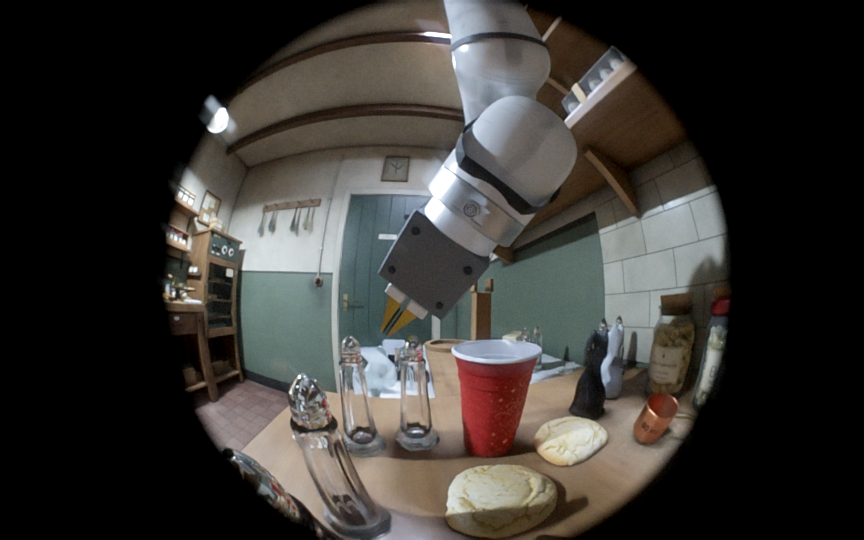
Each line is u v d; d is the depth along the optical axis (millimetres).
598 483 60
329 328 1622
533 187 109
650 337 249
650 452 52
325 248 1683
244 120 695
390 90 1130
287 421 140
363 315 1706
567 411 202
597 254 434
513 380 138
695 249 138
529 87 94
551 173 104
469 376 150
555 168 101
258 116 789
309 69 607
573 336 510
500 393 138
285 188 1615
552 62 234
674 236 192
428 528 53
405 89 1143
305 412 52
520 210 113
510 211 118
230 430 419
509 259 898
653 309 251
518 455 136
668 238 209
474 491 84
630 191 275
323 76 756
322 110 1150
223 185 1053
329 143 1670
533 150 95
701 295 124
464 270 148
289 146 1477
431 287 161
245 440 458
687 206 141
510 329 900
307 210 1666
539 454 131
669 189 179
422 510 72
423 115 1392
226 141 749
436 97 1264
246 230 1461
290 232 1608
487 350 208
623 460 69
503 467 110
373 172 1843
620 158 251
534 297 732
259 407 941
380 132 1673
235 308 1256
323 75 745
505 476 96
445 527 54
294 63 419
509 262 901
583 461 98
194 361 567
